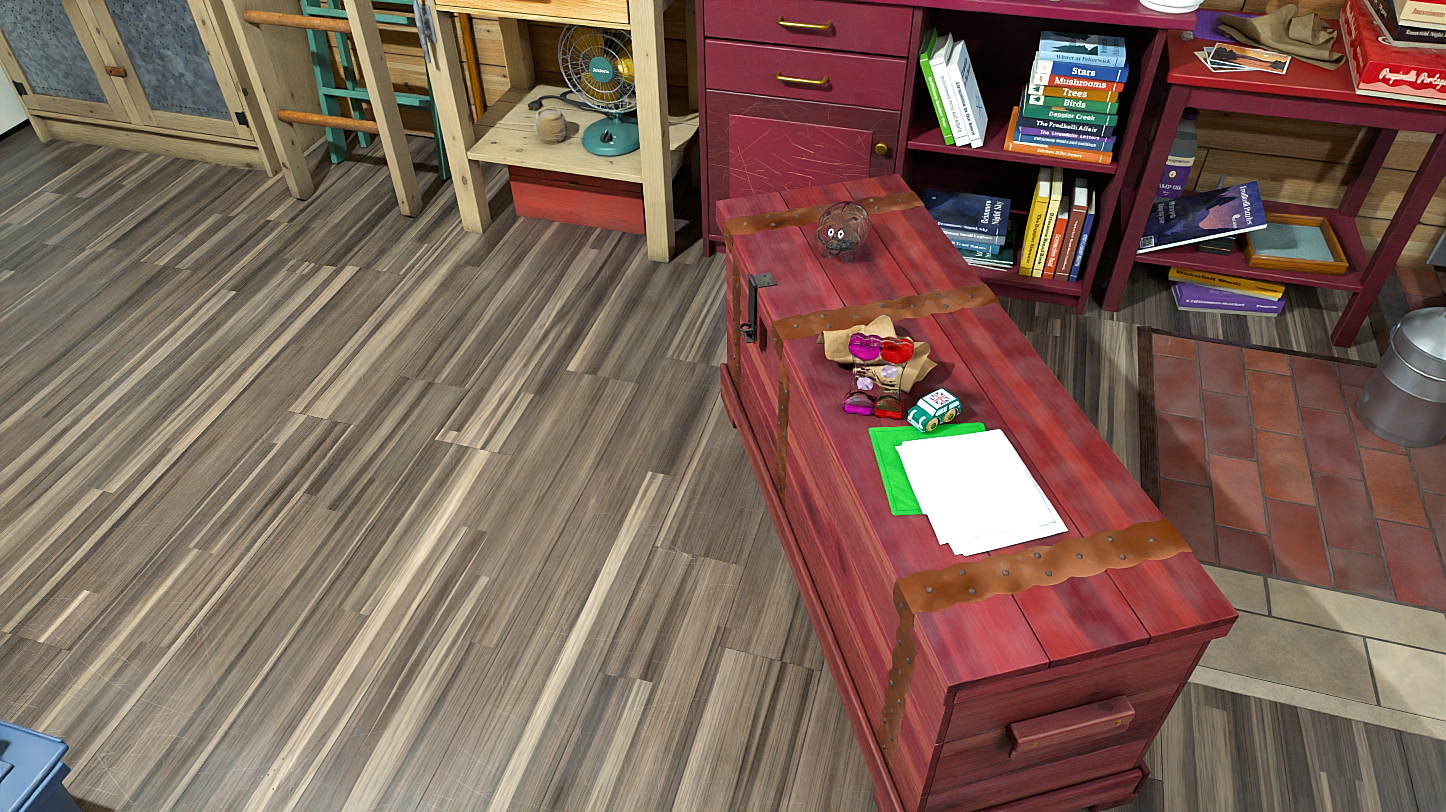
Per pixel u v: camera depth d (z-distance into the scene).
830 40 2.181
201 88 2.897
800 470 1.698
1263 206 2.504
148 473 2.120
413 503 2.042
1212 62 2.069
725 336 2.428
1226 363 2.300
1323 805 1.541
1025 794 1.448
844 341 1.543
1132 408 2.211
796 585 1.870
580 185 2.717
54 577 1.918
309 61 3.105
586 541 1.959
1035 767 1.390
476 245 2.745
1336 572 1.854
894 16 2.106
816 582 1.731
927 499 1.326
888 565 1.264
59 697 1.723
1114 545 1.271
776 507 1.882
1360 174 2.387
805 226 1.840
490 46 2.921
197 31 2.762
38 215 2.907
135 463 2.143
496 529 1.986
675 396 2.269
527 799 1.572
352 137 3.228
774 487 1.916
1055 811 1.486
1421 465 2.051
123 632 1.821
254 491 2.075
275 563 1.933
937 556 1.265
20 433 2.220
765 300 1.673
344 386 2.317
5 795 1.257
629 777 1.596
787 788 1.578
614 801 1.567
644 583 1.881
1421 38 1.929
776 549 1.935
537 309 2.523
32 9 2.884
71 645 1.802
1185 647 1.250
